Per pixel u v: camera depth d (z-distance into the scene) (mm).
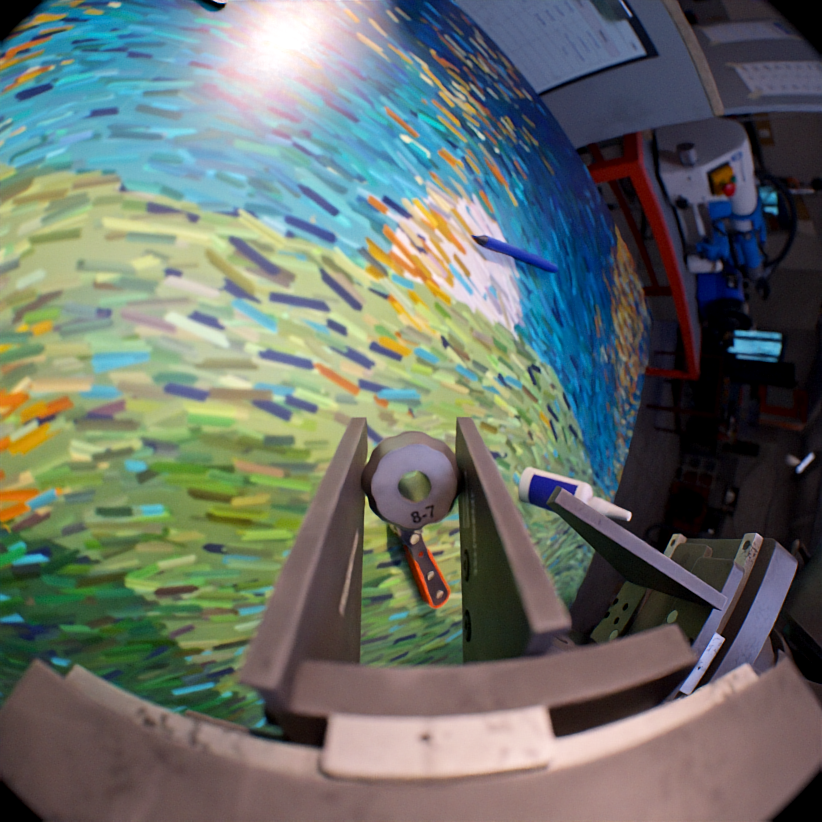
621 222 2380
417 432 85
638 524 3874
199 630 168
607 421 497
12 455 97
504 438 323
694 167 460
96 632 124
